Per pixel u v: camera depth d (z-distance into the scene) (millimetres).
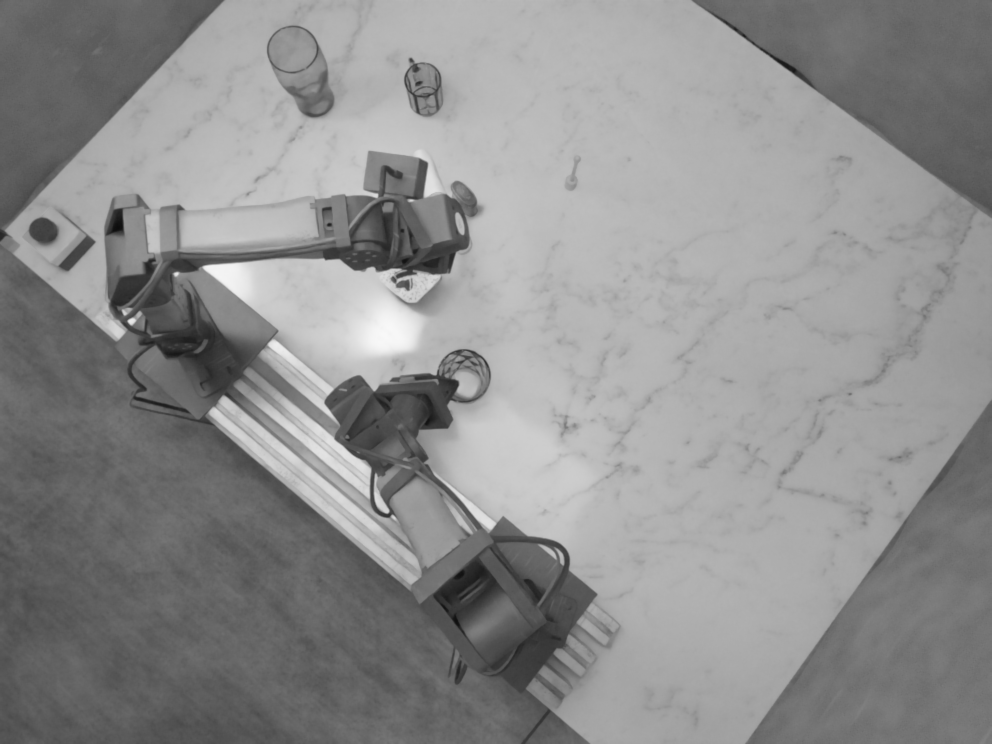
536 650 1140
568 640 1148
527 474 1225
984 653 862
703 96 1326
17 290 2063
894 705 936
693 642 1188
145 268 758
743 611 1196
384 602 1948
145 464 1996
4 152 1186
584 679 1178
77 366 2033
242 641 1931
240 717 1904
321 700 1911
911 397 1249
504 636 754
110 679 1915
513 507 1217
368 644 1933
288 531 1973
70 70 1180
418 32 1339
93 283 1266
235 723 1902
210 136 1307
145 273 757
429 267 971
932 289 1277
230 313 1213
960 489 1159
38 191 2106
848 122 1320
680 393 1247
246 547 1966
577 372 1251
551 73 1330
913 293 1275
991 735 772
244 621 1939
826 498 1223
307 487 1179
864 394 1249
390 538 1169
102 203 1287
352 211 797
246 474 1994
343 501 1176
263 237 784
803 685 1155
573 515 1216
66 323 2051
